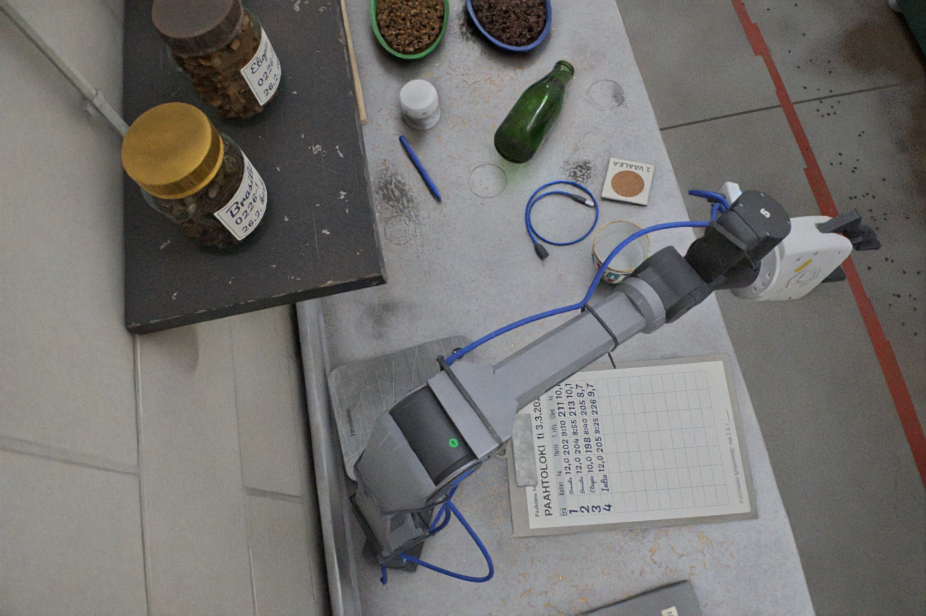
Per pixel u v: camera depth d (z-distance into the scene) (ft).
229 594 1.965
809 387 6.076
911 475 5.766
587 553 3.027
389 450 1.930
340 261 1.692
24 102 1.425
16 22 1.359
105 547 1.408
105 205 1.714
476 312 3.420
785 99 7.013
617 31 3.892
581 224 3.529
